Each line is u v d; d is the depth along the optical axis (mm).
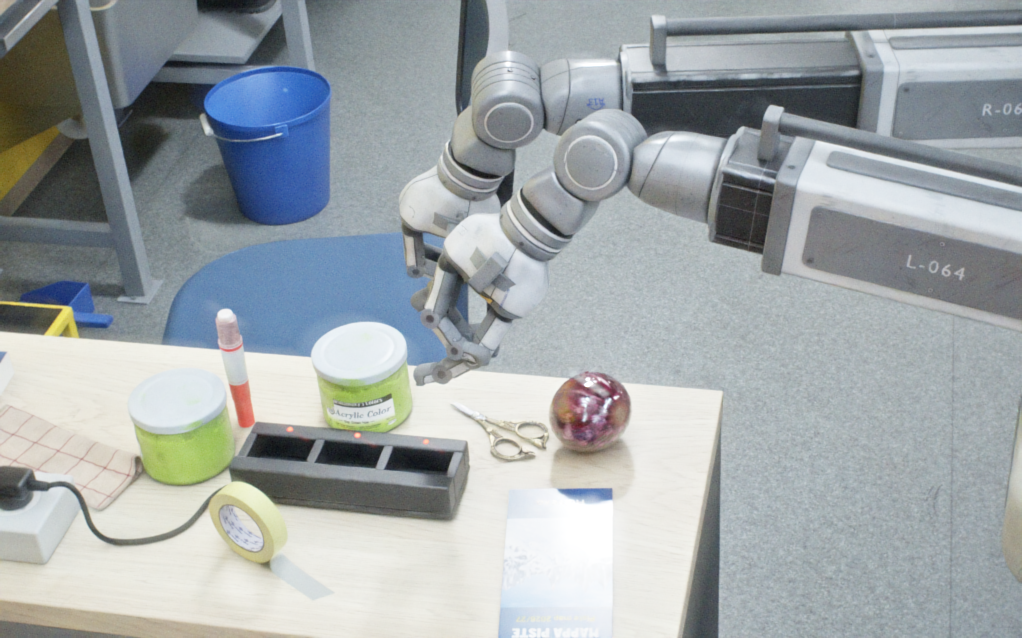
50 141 3993
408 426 1713
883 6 4432
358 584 1530
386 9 4614
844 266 1257
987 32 1462
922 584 2707
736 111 1440
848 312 3327
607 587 1504
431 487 1566
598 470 1638
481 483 1633
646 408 1712
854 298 3364
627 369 3221
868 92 1423
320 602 1514
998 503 2850
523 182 3814
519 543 1558
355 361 1678
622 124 1312
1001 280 1216
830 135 1240
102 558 1580
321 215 3753
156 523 1615
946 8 4399
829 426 3044
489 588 1515
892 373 3159
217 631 1504
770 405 3104
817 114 1444
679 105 1434
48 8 2956
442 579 1528
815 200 1235
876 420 3050
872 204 1220
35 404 1782
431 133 4028
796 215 1248
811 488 2911
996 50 1434
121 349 1855
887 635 2622
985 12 1429
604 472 1635
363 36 4485
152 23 3537
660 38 1423
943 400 3084
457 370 1423
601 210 3696
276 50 4449
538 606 1490
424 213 1521
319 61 4380
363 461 1647
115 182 3357
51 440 1724
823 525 2834
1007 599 2668
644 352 3262
